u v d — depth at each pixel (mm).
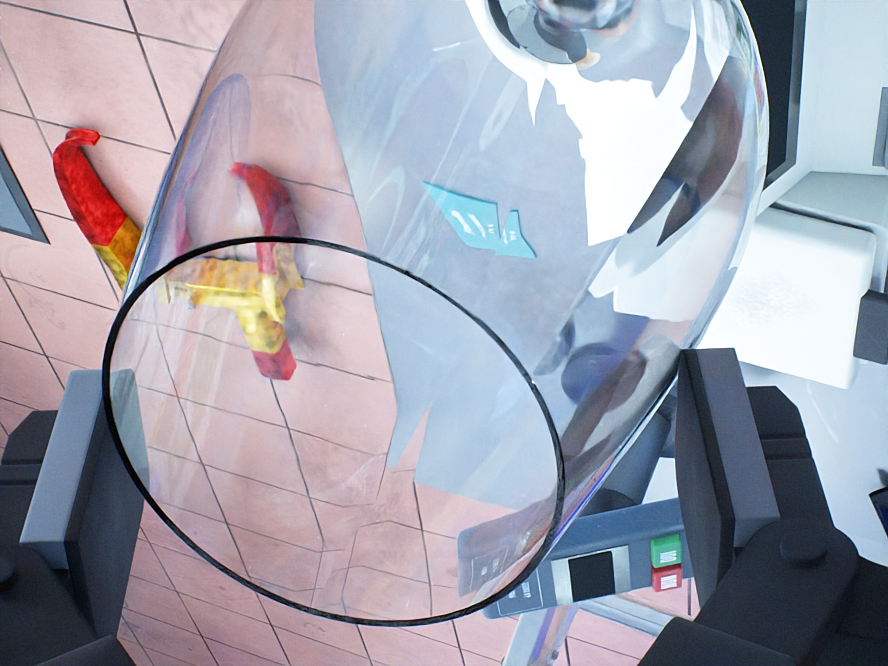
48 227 3347
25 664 173
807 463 205
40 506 196
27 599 181
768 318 804
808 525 187
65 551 191
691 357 217
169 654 5372
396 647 4497
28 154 3144
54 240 3382
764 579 180
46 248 3424
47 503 196
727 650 164
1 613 179
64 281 3512
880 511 1190
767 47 663
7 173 3224
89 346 3722
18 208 3318
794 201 759
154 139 2930
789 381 1125
